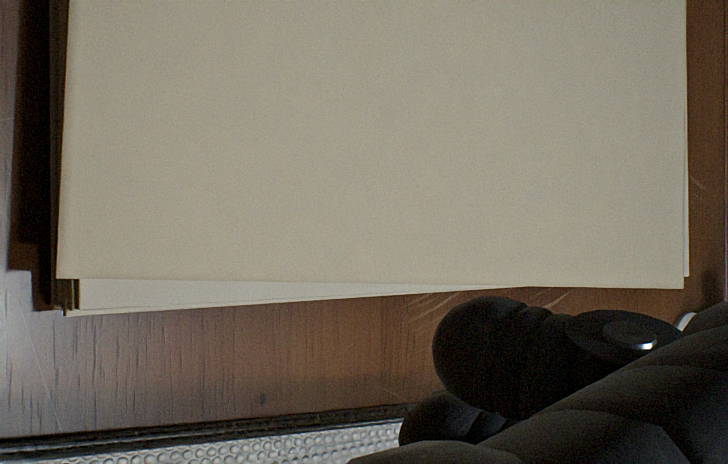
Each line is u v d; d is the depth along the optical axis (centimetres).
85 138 34.5
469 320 10.5
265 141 40.6
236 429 39.6
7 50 35.3
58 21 36.0
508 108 53.1
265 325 43.8
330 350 46.7
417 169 47.5
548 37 56.1
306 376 45.6
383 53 45.9
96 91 34.9
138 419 39.0
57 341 36.5
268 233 40.6
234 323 42.6
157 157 36.7
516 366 10.1
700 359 5.3
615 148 61.3
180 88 37.5
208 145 38.4
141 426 39.1
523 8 54.3
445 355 10.5
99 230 34.9
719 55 78.9
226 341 42.2
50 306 36.3
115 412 38.2
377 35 45.6
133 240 35.9
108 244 35.1
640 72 63.8
